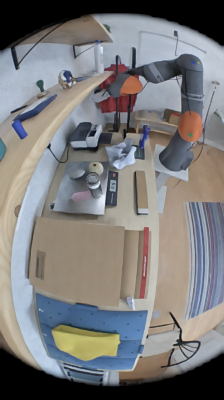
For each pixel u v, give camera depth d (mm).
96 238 405
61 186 526
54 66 253
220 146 1984
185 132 487
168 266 1139
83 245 394
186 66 172
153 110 1704
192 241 1242
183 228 1322
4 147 98
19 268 308
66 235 407
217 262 1074
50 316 286
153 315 866
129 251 444
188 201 1474
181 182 1602
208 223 1327
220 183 1618
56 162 618
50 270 347
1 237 65
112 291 324
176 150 669
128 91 444
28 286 327
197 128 430
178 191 1539
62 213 513
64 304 329
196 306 830
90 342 220
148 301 349
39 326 241
